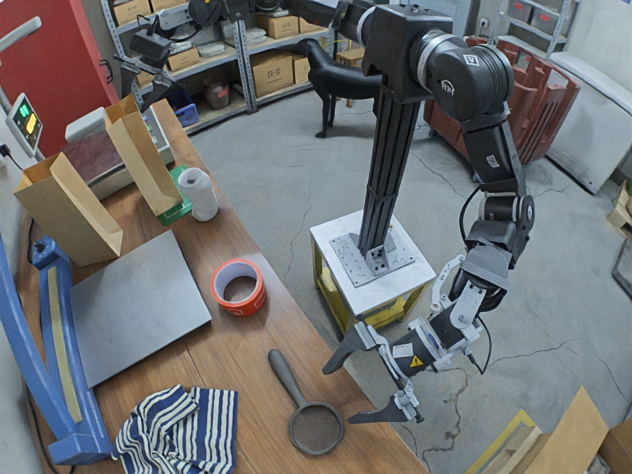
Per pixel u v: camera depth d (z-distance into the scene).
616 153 1.489
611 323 1.227
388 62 0.446
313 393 0.432
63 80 0.824
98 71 0.948
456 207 1.757
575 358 1.147
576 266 1.475
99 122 0.791
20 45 0.598
